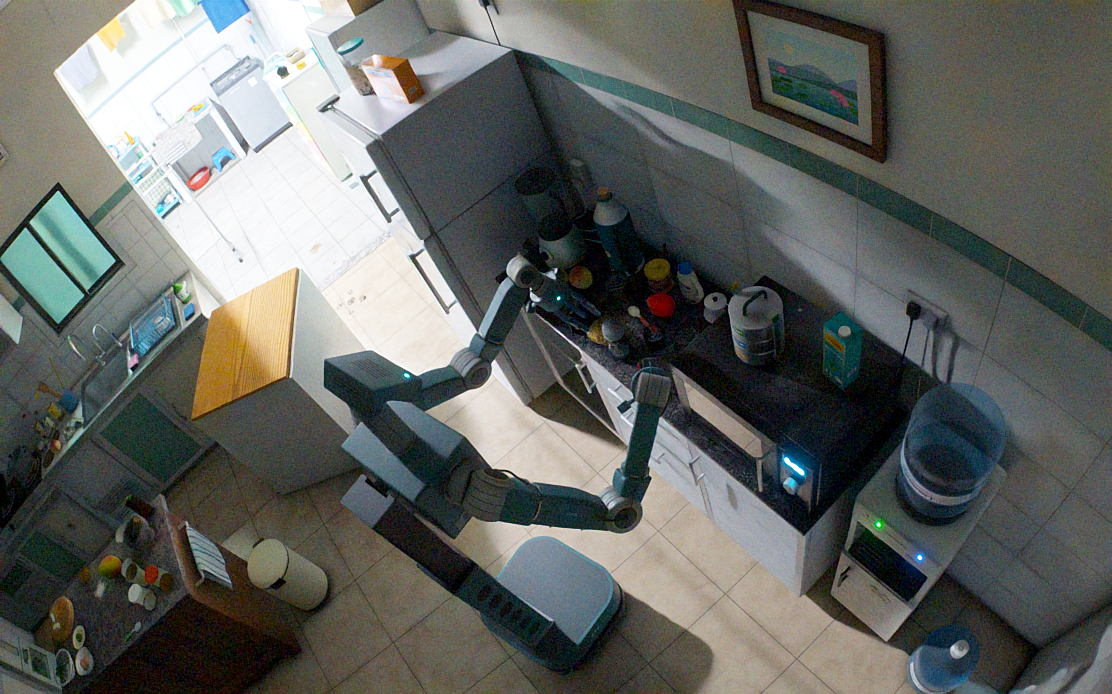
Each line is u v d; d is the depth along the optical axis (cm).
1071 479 119.5
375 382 127.6
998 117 86.9
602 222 215.6
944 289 127.7
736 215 182.1
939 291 129.6
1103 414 100.1
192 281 345.1
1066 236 88.2
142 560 222.9
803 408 149.2
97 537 331.7
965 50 83.5
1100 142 69.9
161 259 339.7
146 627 200.7
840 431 142.3
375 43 253.0
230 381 278.7
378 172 207.2
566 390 306.1
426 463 141.2
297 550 305.2
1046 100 75.2
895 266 138.1
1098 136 69.6
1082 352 98.5
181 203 639.0
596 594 224.5
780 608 223.7
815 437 143.6
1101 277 85.0
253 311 306.8
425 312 383.6
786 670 207.8
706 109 158.6
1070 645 134.1
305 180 549.5
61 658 200.7
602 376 231.2
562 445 299.5
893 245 134.1
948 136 100.2
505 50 211.1
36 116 241.3
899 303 145.3
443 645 253.8
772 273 187.1
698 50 143.6
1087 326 93.9
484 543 279.7
